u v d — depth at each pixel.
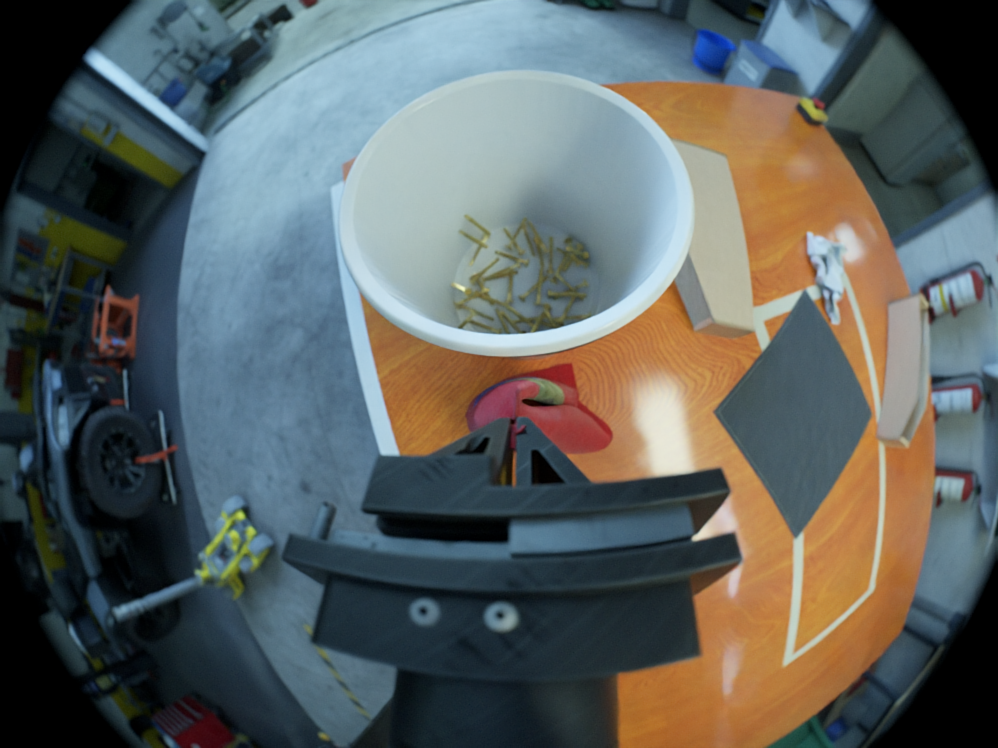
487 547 0.068
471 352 0.204
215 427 1.341
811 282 0.416
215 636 1.254
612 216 0.344
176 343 1.452
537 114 0.270
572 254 0.446
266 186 1.459
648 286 0.195
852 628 0.301
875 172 1.001
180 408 1.399
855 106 0.624
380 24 1.594
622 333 0.451
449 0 1.549
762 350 0.421
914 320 0.283
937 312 0.494
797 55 0.643
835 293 0.367
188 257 1.519
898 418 0.305
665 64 1.255
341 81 1.509
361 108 1.433
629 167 0.262
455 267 0.474
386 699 1.102
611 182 0.305
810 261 0.418
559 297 0.457
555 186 0.379
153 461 1.182
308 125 1.481
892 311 0.360
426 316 0.268
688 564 0.051
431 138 0.274
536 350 0.198
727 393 0.424
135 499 0.973
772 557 0.383
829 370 0.398
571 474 0.101
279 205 1.418
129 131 0.814
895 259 0.376
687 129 0.468
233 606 1.248
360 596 0.056
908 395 0.286
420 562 0.059
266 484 1.270
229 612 1.250
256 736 1.134
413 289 0.318
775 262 0.429
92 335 1.091
